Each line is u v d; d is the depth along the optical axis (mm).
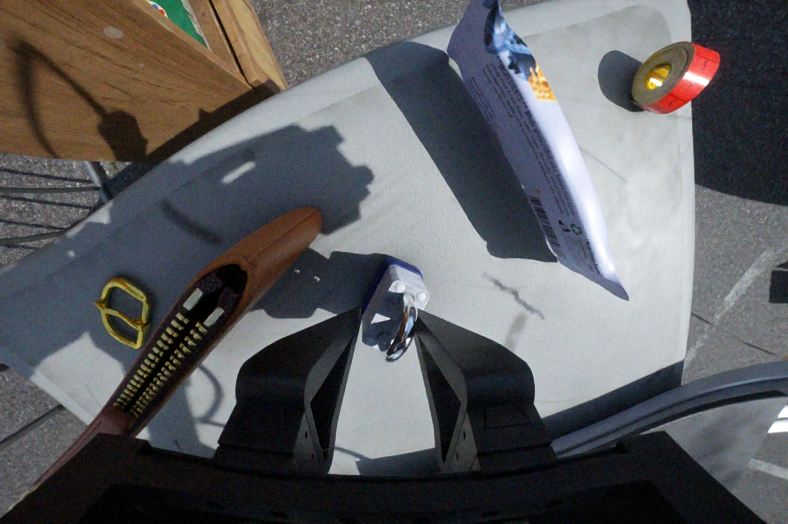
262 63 497
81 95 216
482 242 168
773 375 231
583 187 108
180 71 267
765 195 1007
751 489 1890
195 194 146
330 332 99
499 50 91
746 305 1218
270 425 60
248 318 171
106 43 183
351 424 205
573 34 134
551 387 213
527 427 59
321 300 171
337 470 223
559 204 121
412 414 206
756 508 1991
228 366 181
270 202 152
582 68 140
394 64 135
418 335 125
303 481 51
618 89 145
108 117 265
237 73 360
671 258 187
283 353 78
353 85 137
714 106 861
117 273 155
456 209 161
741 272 1139
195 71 284
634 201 169
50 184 757
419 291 133
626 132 154
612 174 162
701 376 1372
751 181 979
